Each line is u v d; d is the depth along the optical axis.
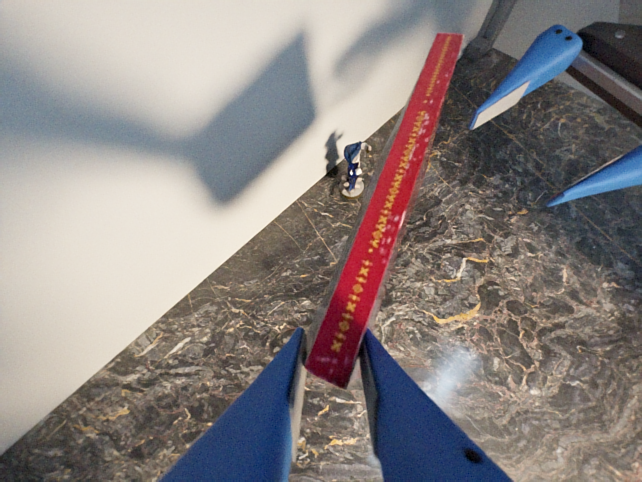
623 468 0.394
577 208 0.545
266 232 0.566
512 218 0.545
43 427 0.458
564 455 0.404
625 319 0.466
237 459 0.061
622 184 0.183
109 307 0.395
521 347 0.460
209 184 0.373
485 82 0.683
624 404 0.422
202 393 0.462
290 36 0.307
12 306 0.286
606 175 0.177
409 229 0.550
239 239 0.531
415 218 0.558
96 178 0.260
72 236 0.282
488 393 0.438
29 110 0.195
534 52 0.210
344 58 0.397
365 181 0.597
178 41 0.232
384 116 0.628
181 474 0.058
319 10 0.312
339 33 0.357
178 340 0.497
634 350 0.448
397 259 0.528
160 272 0.425
